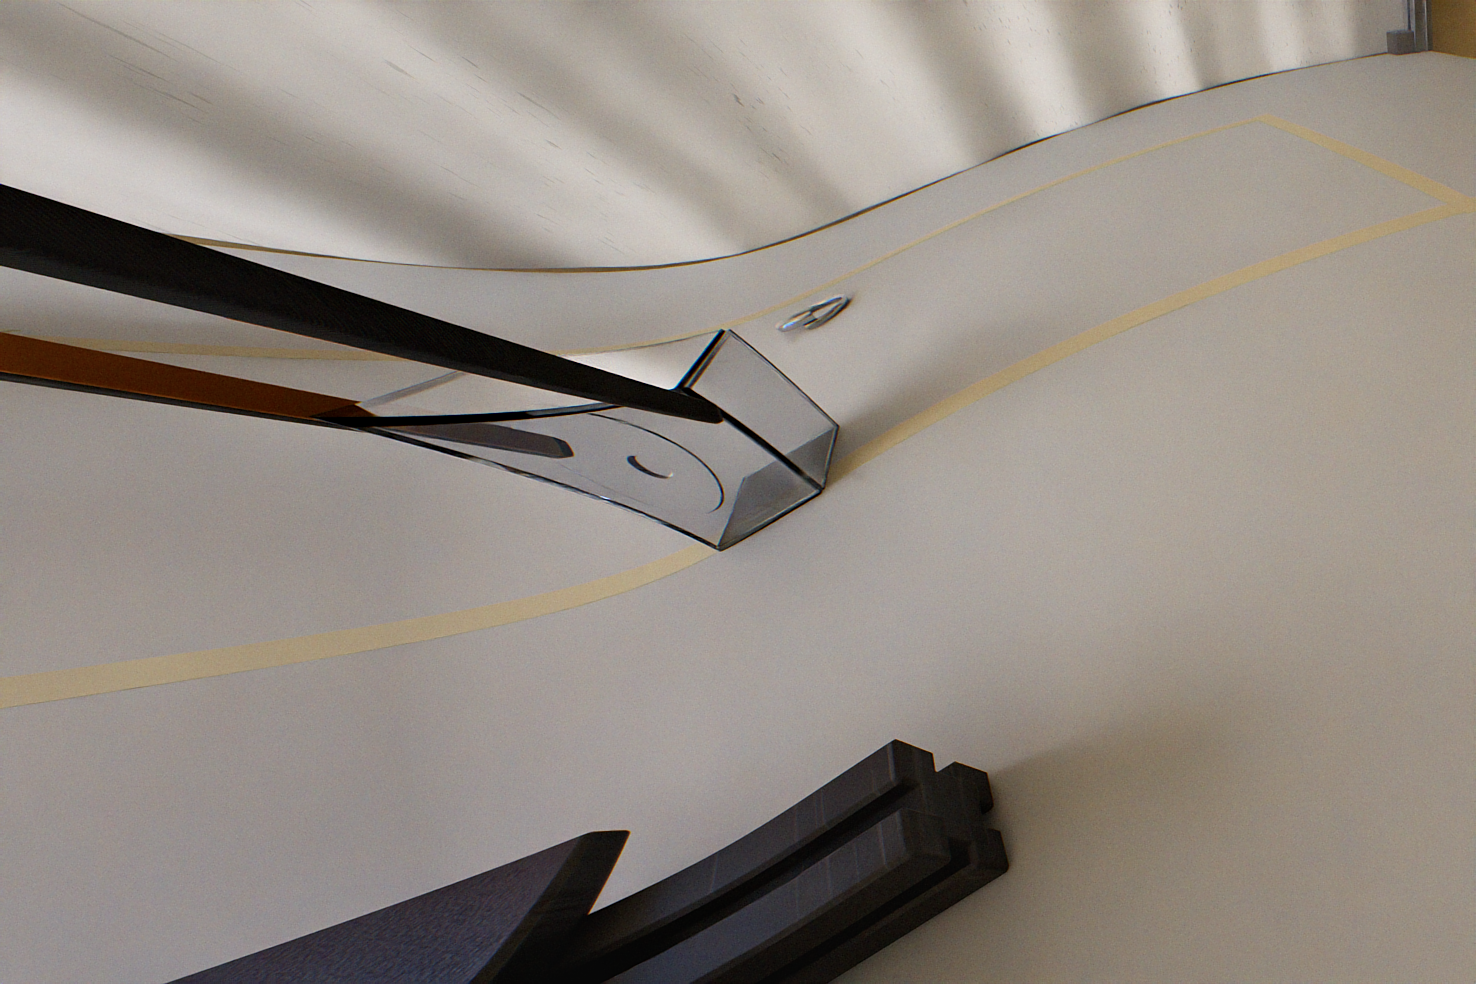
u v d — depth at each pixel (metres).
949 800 0.135
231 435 0.272
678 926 0.102
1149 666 0.182
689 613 0.199
